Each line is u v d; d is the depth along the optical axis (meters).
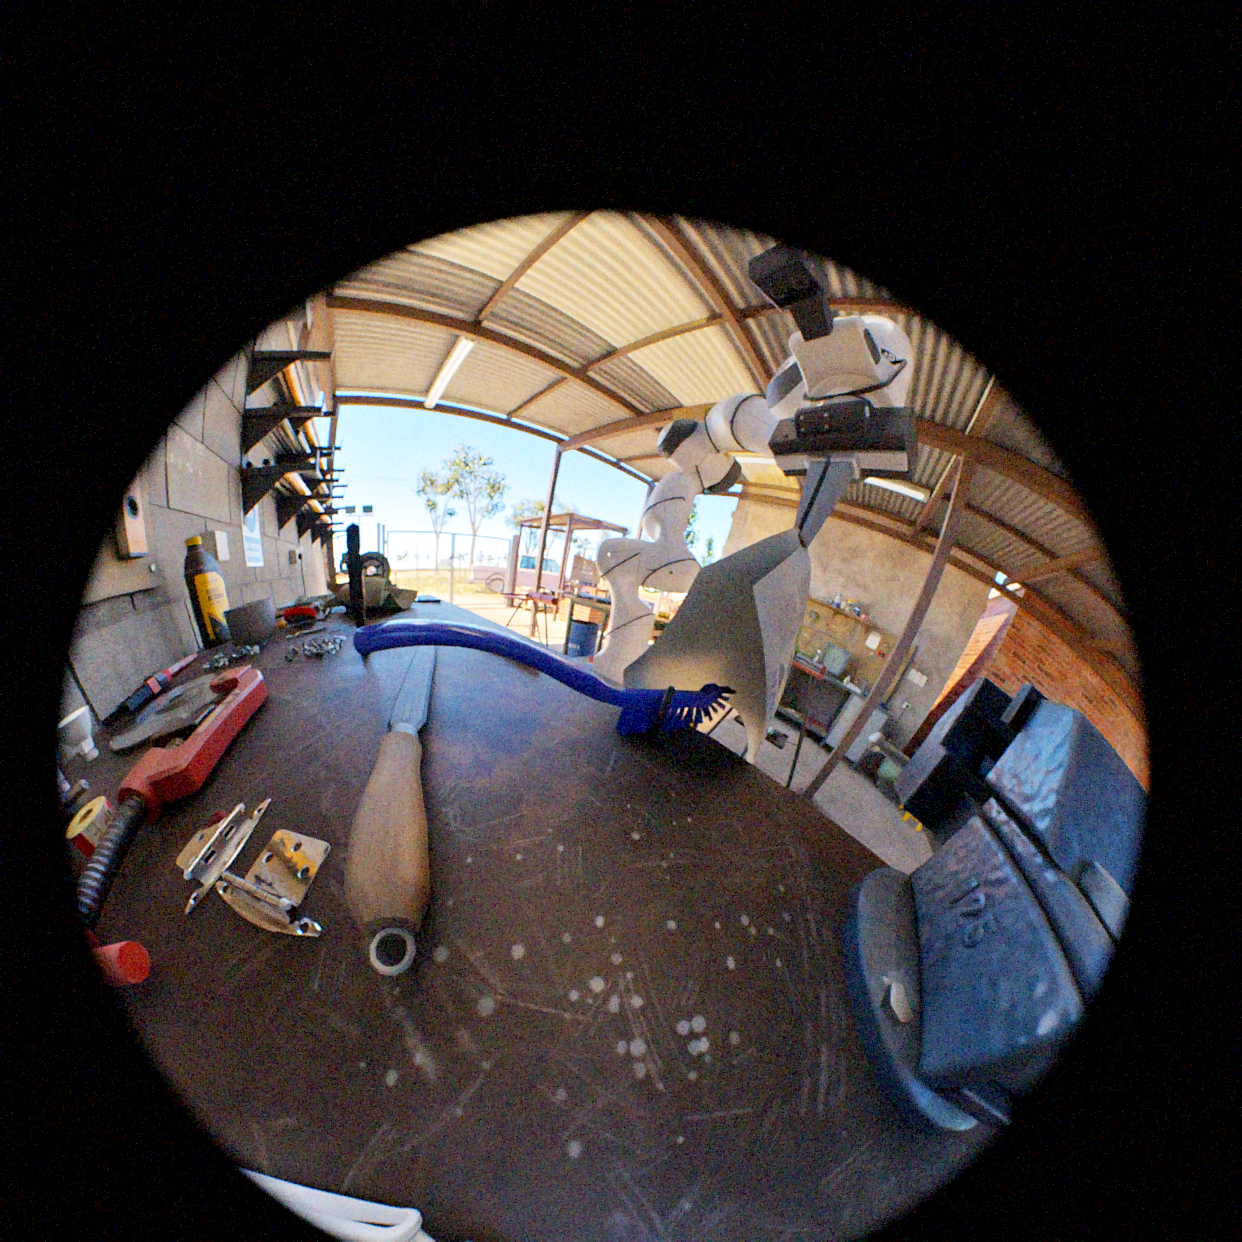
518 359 0.740
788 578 0.132
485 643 0.110
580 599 2.023
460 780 0.128
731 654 0.259
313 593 1.154
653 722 0.203
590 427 1.862
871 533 1.726
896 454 0.058
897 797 2.320
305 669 0.188
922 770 0.121
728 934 0.089
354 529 0.151
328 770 0.106
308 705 0.143
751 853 0.127
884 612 2.022
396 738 0.106
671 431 0.320
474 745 0.152
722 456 0.347
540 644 0.360
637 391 1.138
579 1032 0.056
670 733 0.216
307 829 0.078
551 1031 0.055
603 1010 0.063
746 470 2.107
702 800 0.155
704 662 0.271
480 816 0.113
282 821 0.074
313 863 0.068
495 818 0.115
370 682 0.189
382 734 0.140
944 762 0.101
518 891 0.090
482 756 0.146
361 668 0.209
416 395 0.902
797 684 3.202
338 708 0.150
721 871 0.115
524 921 0.082
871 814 1.831
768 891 0.109
